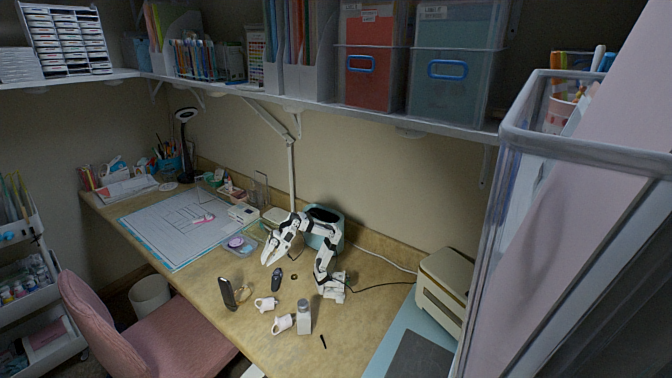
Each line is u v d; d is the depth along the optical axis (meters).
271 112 1.454
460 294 0.852
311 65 0.900
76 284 1.003
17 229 1.295
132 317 1.893
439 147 0.992
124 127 1.895
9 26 1.411
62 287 0.948
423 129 0.721
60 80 1.345
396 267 1.195
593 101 0.175
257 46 1.128
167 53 1.425
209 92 1.253
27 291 1.512
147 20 1.431
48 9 1.305
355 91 0.822
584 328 0.104
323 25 0.874
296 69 0.929
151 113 2.011
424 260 0.980
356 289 1.091
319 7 0.844
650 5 0.148
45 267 1.602
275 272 1.127
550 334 0.096
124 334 1.288
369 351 0.877
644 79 0.110
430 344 0.881
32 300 1.390
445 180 1.012
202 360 1.187
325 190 1.381
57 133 1.633
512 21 0.771
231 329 0.940
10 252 1.575
